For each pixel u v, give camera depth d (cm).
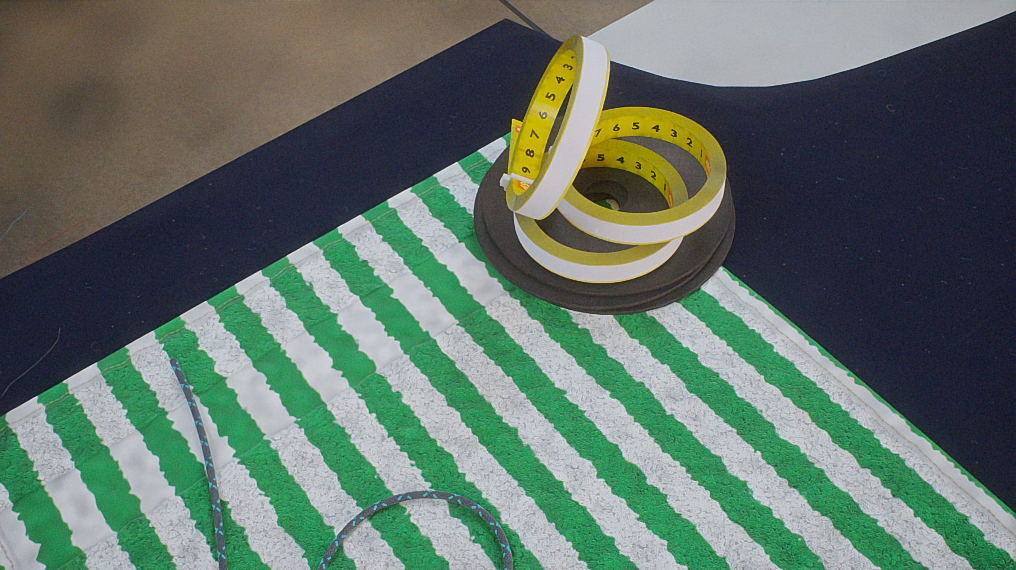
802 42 67.7
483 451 51.6
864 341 54.6
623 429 51.9
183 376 54.6
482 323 55.9
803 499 49.3
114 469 52.1
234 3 194.7
